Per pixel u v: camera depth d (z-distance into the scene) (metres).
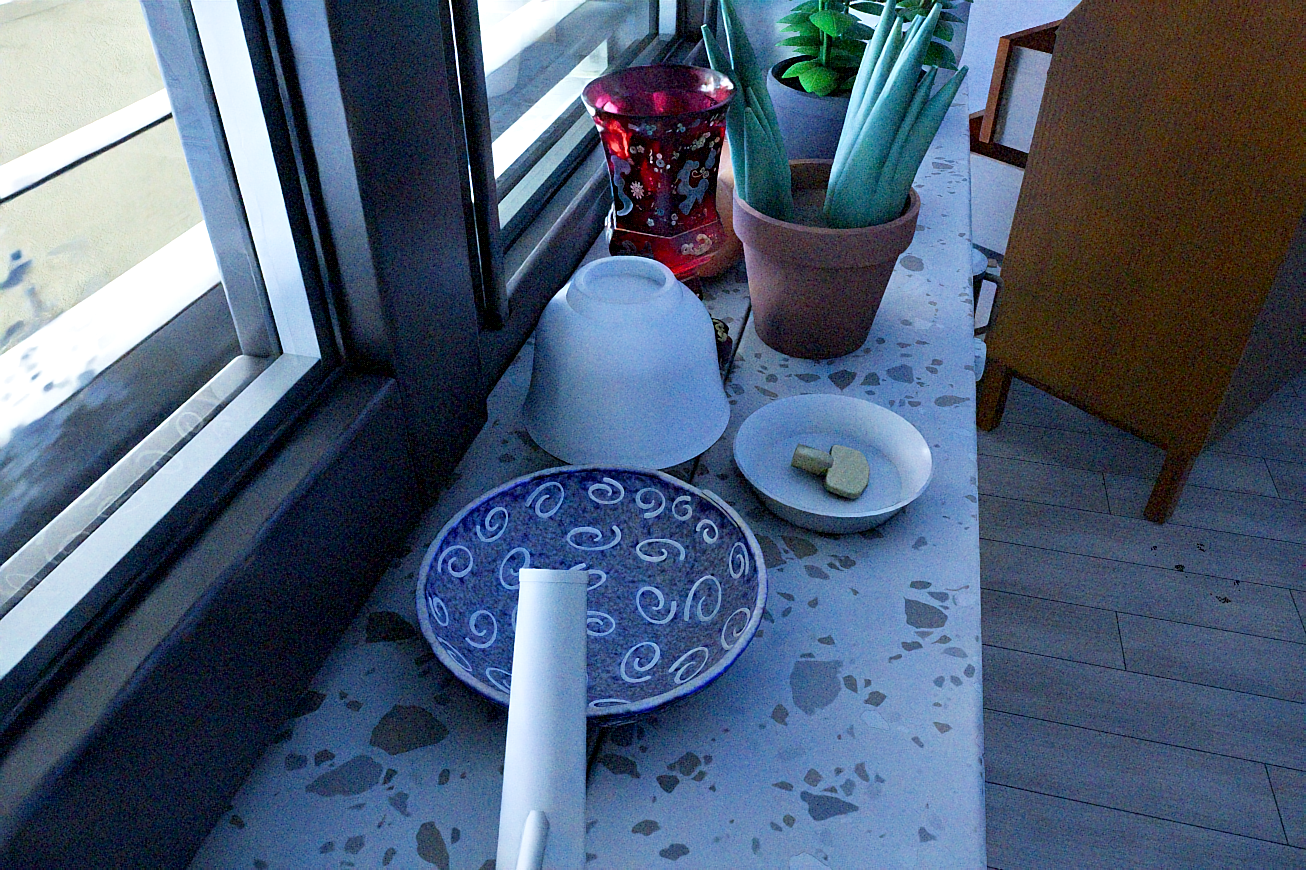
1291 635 1.533
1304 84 1.295
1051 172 1.621
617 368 0.408
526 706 0.233
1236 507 1.780
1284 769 1.338
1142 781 1.321
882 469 0.460
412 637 0.382
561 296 0.431
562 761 0.231
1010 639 1.523
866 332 0.550
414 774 0.333
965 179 0.760
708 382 0.435
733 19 0.470
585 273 0.431
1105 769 1.336
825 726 0.349
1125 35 1.447
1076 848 1.243
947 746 0.343
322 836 0.314
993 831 1.261
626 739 0.344
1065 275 1.673
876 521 0.422
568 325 0.417
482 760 0.337
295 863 0.307
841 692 0.361
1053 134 1.592
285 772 0.333
